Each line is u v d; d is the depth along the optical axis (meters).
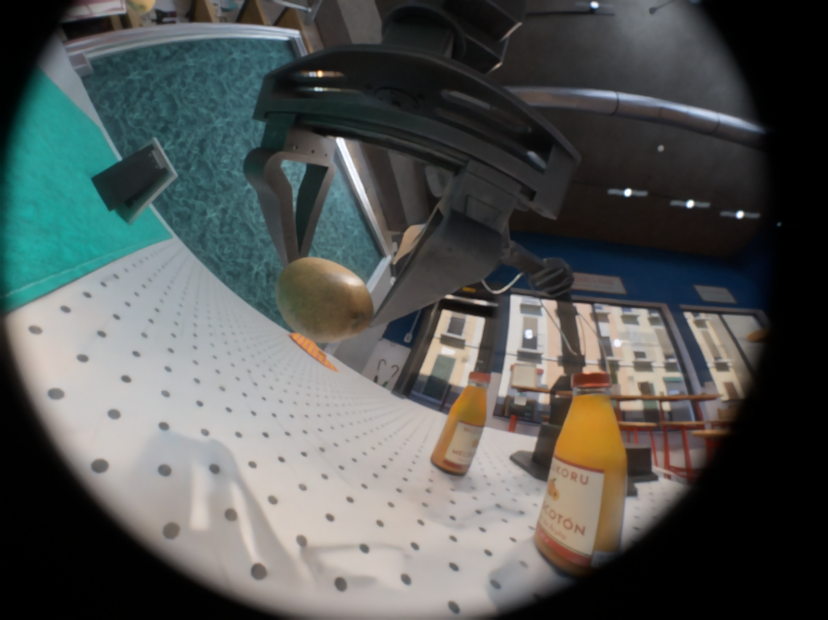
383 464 0.080
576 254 2.081
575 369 0.150
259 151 0.053
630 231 1.377
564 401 0.127
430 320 0.725
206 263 0.327
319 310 0.053
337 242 0.819
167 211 0.219
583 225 2.087
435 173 0.201
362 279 1.012
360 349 1.152
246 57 0.272
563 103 0.990
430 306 2.466
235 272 0.411
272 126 0.053
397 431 0.173
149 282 0.074
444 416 0.379
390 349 2.179
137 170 0.068
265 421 0.071
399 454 0.105
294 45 0.382
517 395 0.857
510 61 1.246
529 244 2.744
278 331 0.451
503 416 1.066
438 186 0.209
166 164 0.102
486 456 0.119
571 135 1.422
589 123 1.124
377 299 1.305
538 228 2.785
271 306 0.524
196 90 0.197
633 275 1.137
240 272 0.426
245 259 0.442
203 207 0.311
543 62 1.002
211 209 0.333
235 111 0.324
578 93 0.799
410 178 2.867
